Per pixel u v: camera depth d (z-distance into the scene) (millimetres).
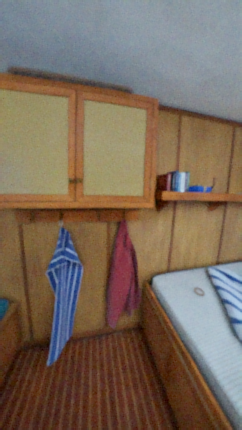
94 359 829
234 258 1177
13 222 759
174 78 628
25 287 819
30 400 641
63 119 536
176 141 901
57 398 653
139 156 623
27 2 365
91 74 622
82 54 523
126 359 833
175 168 926
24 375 735
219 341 517
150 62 551
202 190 823
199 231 1045
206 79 621
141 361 823
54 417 592
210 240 1083
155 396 669
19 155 521
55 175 560
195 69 572
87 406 630
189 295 768
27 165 532
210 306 685
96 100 546
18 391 670
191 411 478
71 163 560
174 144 901
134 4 367
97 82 515
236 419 342
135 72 605
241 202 1102
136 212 890
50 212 779
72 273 871
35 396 656
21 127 509
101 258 902
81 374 753
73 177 569
